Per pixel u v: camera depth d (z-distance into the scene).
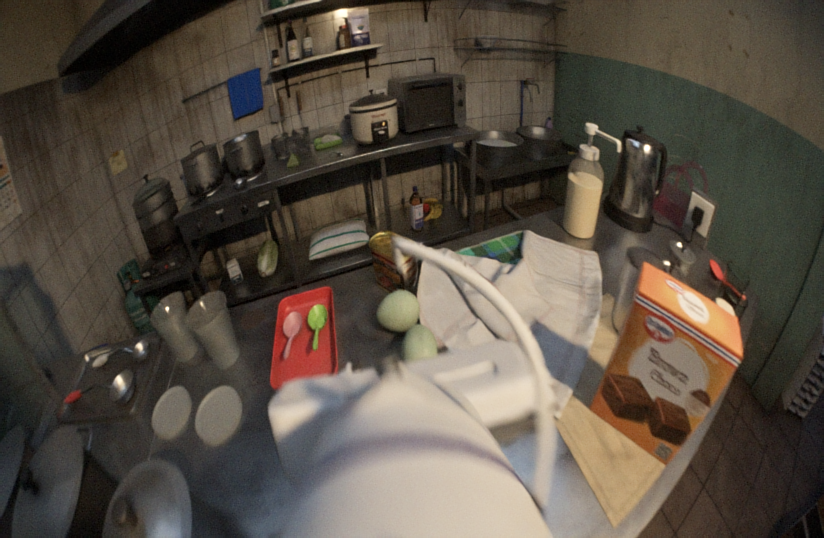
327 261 1.944
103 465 0.285
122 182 1.594
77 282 1.110
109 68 1.227
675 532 0.530
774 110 0.426
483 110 2.237
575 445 0.294
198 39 1.440
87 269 1.226
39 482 0.119
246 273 1.966
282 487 0.312
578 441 0.297
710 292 0.389
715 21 0.650
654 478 0.217
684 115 1.090
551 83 2.276
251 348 0.506
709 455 0.645
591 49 1.738
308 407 0.157
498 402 0.155
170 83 1.483
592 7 1.573
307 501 0.065
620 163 0.620
